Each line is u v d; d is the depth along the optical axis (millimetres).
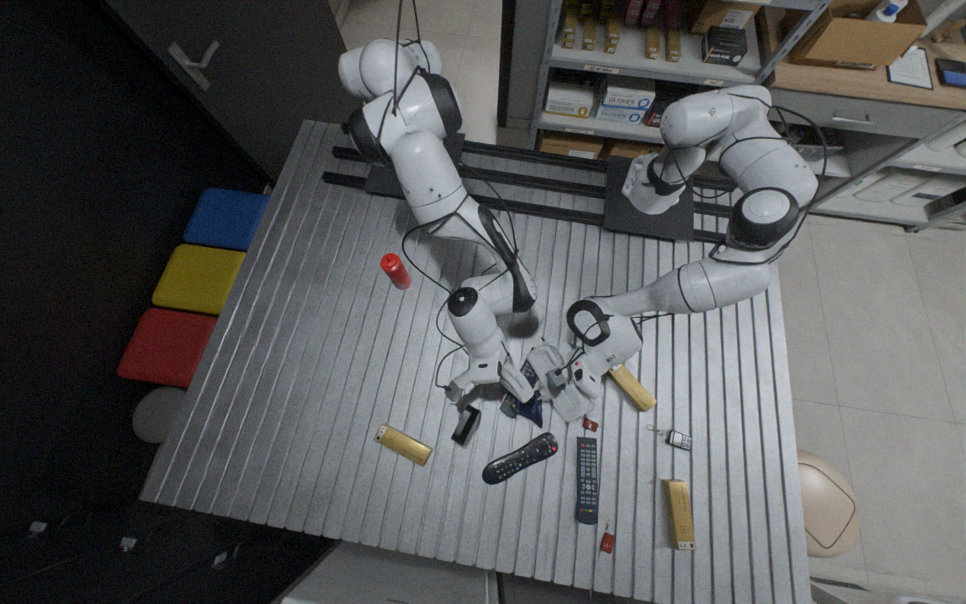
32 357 1131
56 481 1244
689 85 1706
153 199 1441
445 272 1088
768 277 655
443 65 2513
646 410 934
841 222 2144
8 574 937
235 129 1360
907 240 2111
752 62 1410
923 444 1746
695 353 1017
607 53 1416
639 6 1399
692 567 857
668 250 1122
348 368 991
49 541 1119
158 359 1369
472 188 1186
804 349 1891
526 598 1060
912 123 1428
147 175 1405
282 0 1482
